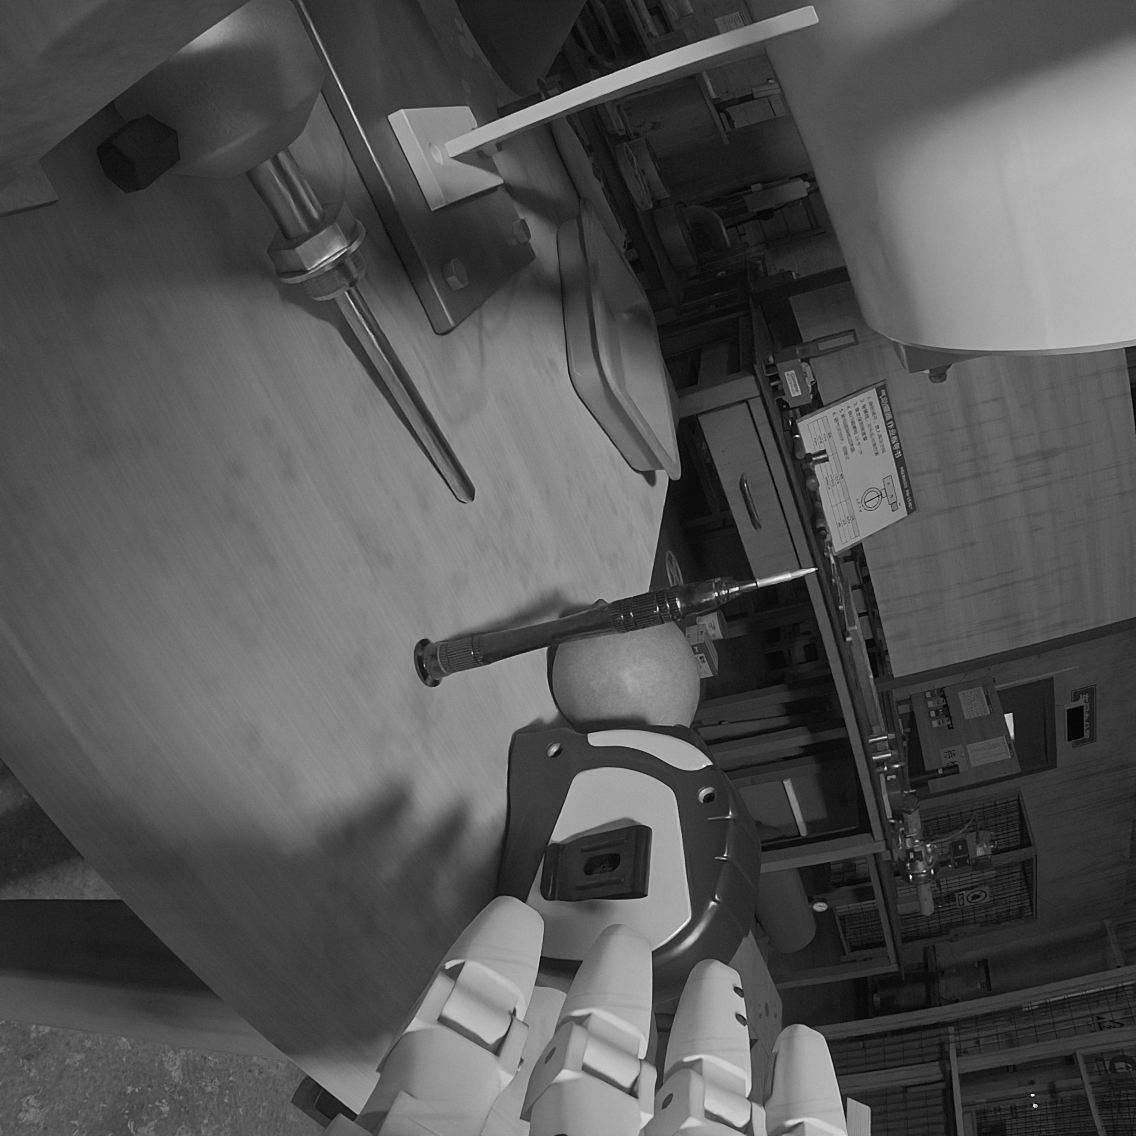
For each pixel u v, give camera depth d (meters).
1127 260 0.241
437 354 0.337
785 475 1.843
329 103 0.286
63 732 0.144
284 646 0.212
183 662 0.177
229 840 0.176
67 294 0.158
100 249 0.169
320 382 0.253
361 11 0.311
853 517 2.387
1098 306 0.255
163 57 0.098
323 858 0.204
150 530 0.175
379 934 0.216
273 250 0.219
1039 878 6.776
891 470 2.356
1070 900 6.891
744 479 1.834
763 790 3.349
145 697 0.163
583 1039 0.106
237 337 0.217
